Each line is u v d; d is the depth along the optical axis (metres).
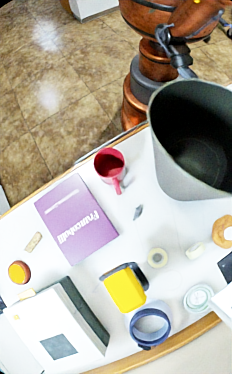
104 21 1.845
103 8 1.746
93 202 0.575
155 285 0.550
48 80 1.724
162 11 0.430
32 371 0.510
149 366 0.429
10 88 1.750
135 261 0.565
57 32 1.859
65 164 1.570
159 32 0.419
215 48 1.703
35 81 1.736
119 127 1.594
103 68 1.706
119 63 1.707
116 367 0.468
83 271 0.568
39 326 0.423
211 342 0.397
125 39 1.766
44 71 1.751
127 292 0.401
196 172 0.507
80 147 1.586
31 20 1.961
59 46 1.805
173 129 0.492
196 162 0.508
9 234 0.598
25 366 0.514
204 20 0.306
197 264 0.552
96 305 0.549
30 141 1.624
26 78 1.754
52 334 0.419
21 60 1.815
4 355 0.523
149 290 0.549
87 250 0.554
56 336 0.417
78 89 1.680
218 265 0.540
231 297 0.394
